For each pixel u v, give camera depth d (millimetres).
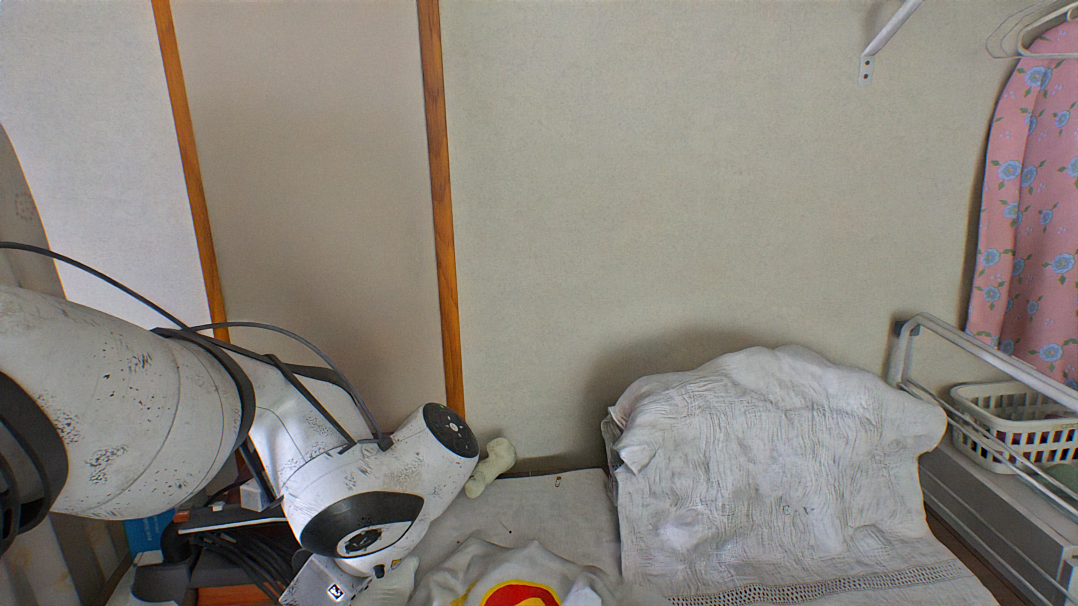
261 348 1275
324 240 1225
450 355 1332
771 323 1395
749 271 1357
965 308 1426
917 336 1435
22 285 1080
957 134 1312
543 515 1196
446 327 1314
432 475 656
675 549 1061
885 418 1071
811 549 1077
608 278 1334
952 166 1330
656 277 1342
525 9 1174
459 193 1257
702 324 1382
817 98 1266
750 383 1086
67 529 1119
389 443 636
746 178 1299
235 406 467
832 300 1392
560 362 1378
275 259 1227
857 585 1007
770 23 1219
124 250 1233
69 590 1076
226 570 953
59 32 1121
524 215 1281
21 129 1159
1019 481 1324
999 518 1285
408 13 1127
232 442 459
